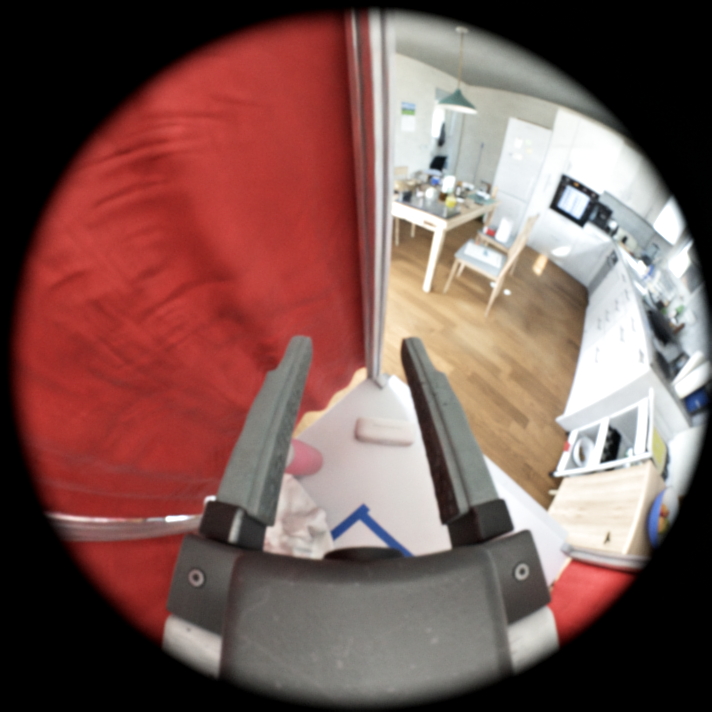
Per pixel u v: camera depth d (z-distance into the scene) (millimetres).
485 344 1591
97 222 58
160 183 77
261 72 55
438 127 3406
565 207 1579
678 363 364
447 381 89
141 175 64
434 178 1687
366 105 100
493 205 1583
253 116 84
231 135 88
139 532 191
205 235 127
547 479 1001
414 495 426
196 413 246
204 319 190
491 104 1436
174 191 87
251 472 53
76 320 73
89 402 110
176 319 161
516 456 1126
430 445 73
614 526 309
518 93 1006
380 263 259
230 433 343
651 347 473
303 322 303
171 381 186
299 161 139
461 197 1316
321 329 340
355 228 249
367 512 411
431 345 1608
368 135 125
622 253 1073
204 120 65
